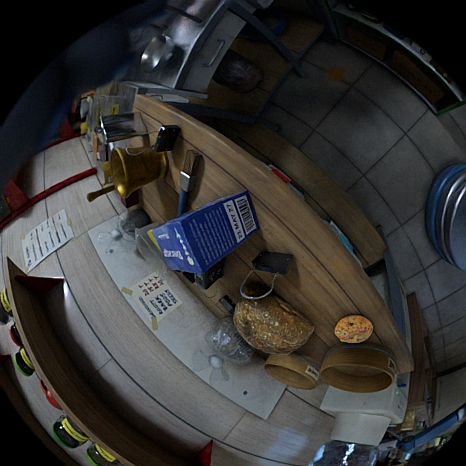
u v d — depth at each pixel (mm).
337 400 421
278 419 437
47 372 112
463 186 217
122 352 362
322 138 745
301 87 600
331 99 564
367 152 637
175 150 268
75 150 564
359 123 566
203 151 238
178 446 255
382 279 774
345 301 233
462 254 315
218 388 424
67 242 400
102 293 415
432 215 468
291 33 256
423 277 706
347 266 204
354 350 240
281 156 679
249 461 285
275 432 397
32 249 282
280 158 687
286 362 374
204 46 201
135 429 230
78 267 397
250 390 460
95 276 424
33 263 273
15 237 224
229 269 364
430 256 626
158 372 386
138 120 258
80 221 463
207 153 236
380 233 732
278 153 678
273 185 209
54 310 282
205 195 289
